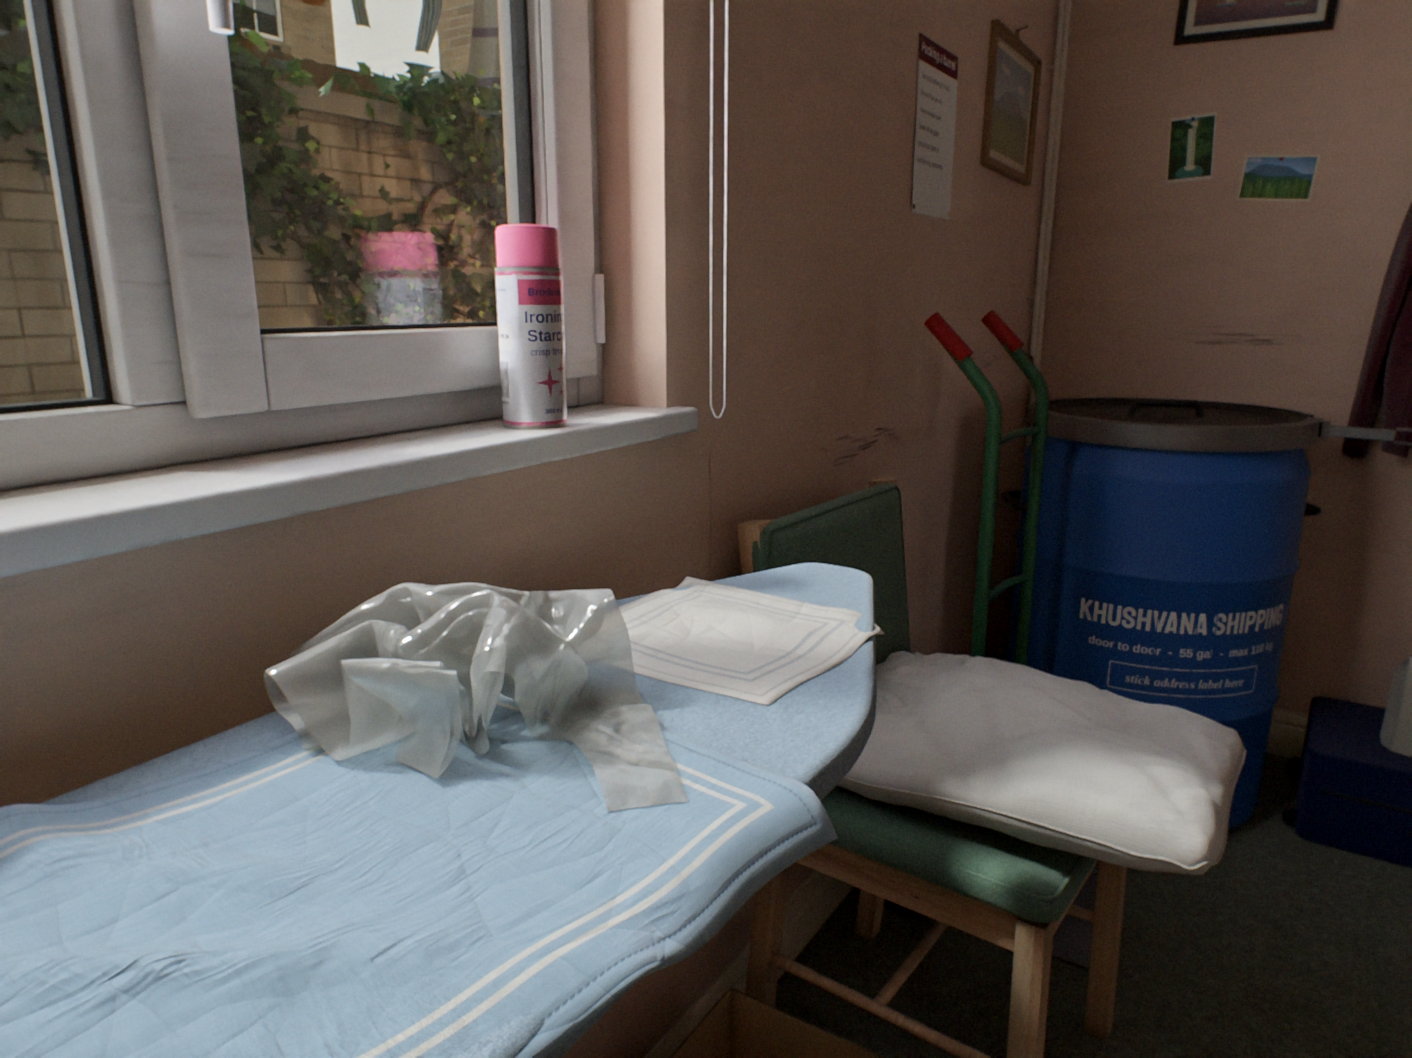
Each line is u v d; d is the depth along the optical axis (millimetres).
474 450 853
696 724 662
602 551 1079
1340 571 2282
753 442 1339
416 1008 395
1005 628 2717
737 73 1181
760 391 1337
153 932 442
